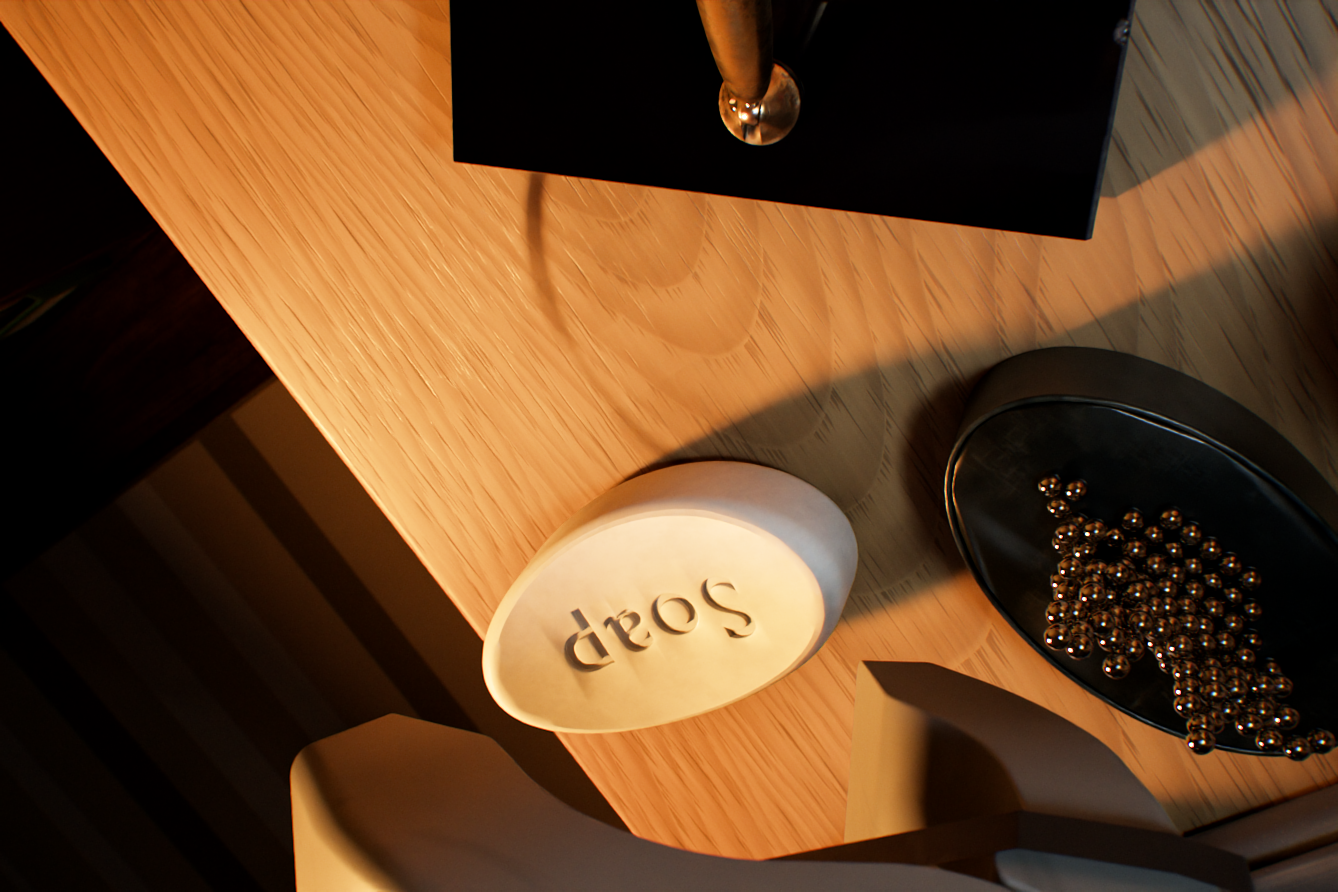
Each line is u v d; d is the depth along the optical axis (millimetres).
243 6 321
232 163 339
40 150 1038
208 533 1376
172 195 348
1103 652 298
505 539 363
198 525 1375
